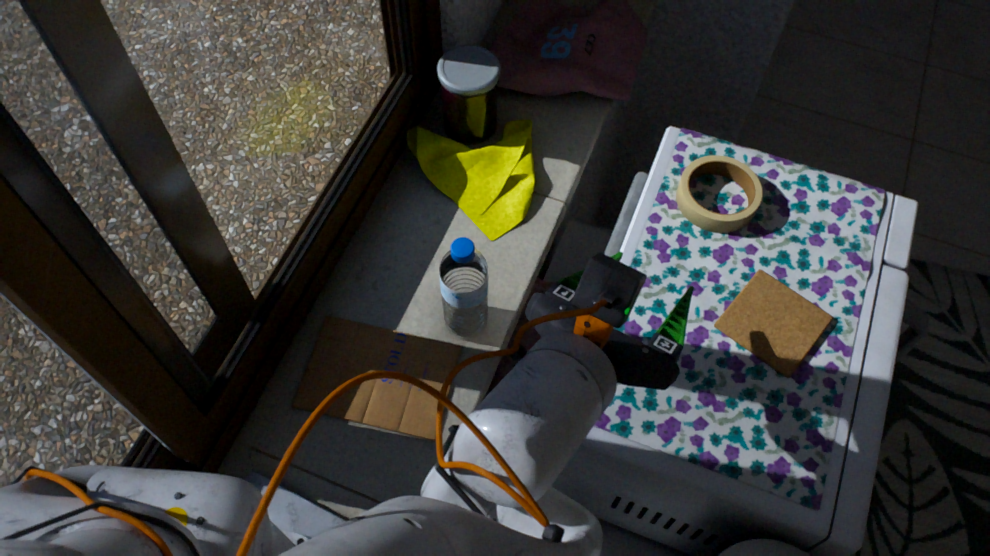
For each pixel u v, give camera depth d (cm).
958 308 204.1
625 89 118.9
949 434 187.6
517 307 102.4
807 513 78.2
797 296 89.2
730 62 138.9
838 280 90.9
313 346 100.0
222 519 57.4
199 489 58.9
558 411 55.3
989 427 188.2
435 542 42.7
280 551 68.5
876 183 224.4
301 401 96.0
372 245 107.3
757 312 88.3
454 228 108.5
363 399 96.0
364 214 109.3
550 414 54.7
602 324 60.8
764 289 89.7
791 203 96.3
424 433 93.8
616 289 59.3
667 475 80.6
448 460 57.6
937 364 196.5
